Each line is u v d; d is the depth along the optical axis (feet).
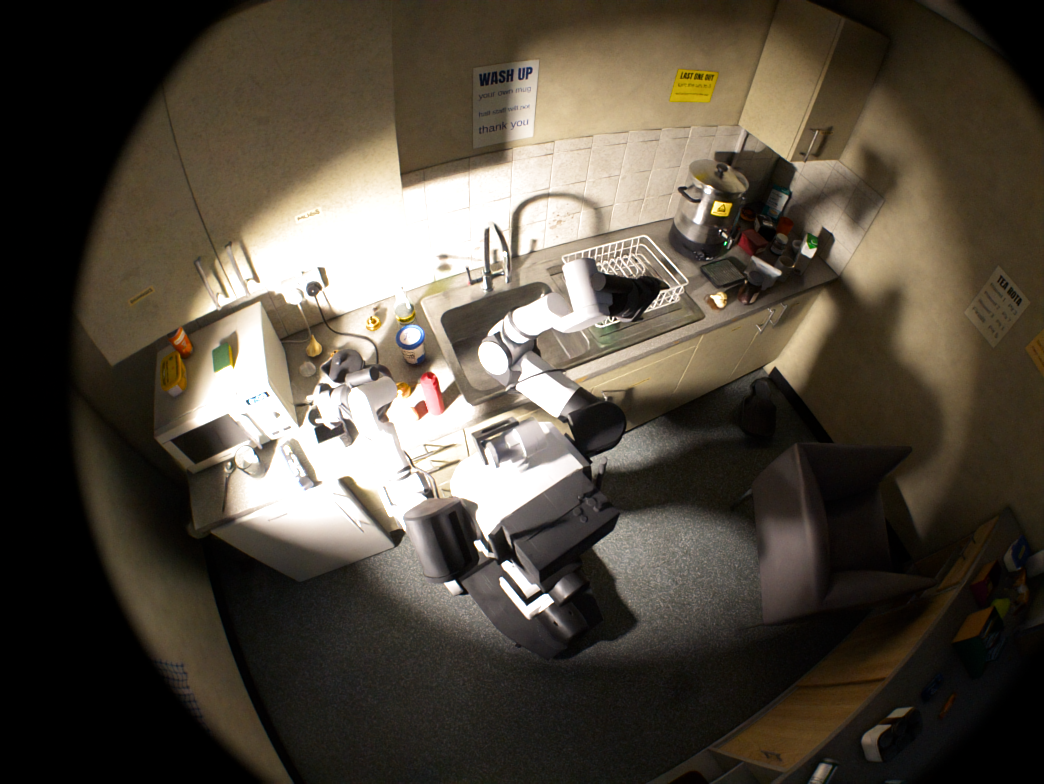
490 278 5.607
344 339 5.080
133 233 2.013
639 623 6.512
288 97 2.203
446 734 5.082
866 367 7.189
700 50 4.664
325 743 4.493
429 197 4.710
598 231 6.583
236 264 2.796
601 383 5.941
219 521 3.622
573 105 4.663
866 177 5.815
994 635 3.392
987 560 4.429
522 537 2.841
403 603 6.152
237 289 3.082
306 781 3.937
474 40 3.464
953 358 5.540
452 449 5.325
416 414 4.565
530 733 5.306
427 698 5.368
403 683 5.429
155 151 1.745
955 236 4.856
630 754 5.253
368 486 4.980
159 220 2.135
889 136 5.119
